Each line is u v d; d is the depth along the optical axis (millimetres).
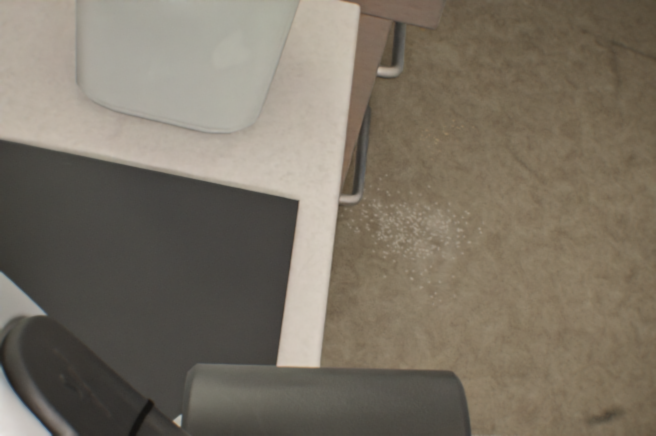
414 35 2247
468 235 1974
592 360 1866
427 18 854
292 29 772
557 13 2368
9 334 123
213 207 668
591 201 2073
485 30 2294
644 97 2266
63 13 743
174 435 133
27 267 620
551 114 2187
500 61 2248
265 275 646
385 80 2159
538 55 2280
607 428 1794
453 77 2197
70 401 121
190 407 186
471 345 1841
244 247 655
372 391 191
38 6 743
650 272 2000
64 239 636
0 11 734
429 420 187
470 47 2256
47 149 670
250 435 183
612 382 1847
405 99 2139
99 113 698
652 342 1910
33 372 118
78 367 128
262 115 721
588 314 1921
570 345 1876
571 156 2131
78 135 685
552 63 2273
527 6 2363
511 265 1953
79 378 126
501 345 1852
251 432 184
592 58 2305
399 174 2027
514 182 2066
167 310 621
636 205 2088
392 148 2061
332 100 740
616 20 2392
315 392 190
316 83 746
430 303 1876
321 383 193
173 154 690
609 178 2116
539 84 2230
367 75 921
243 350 615
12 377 117
